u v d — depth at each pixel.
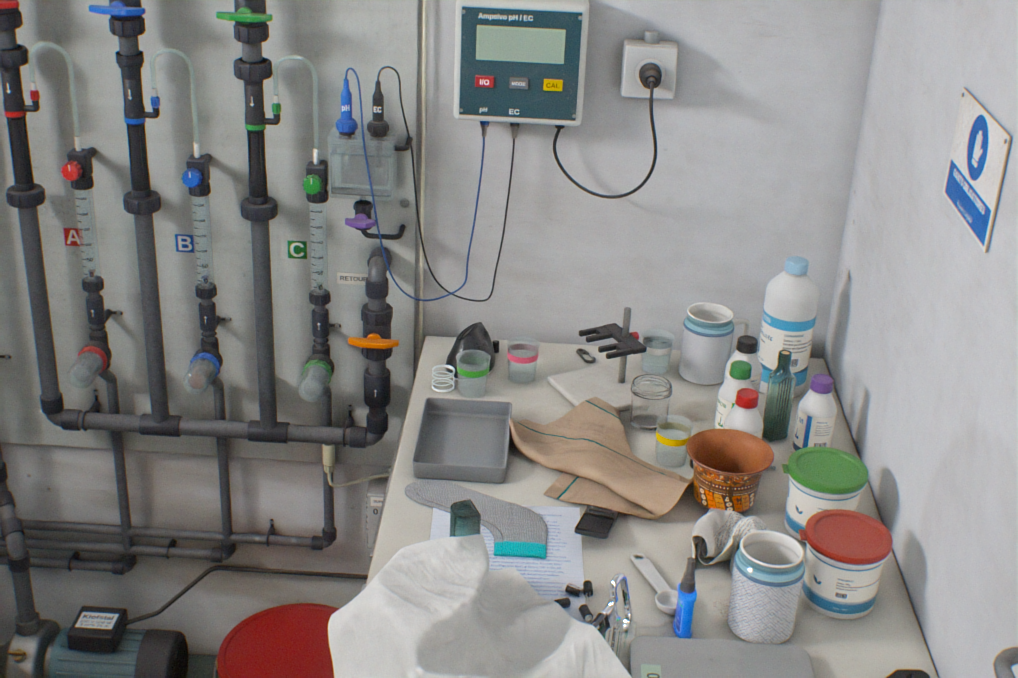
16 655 2.493
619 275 2.351
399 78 2.161
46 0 2.177
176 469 2.577
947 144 1.717
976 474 1.529
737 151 2.241
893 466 1.886
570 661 1.573
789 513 1.873
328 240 2.337
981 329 1.541
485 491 1.947
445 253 2.350
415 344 2.432
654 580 1.749
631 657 1.601
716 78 2.189
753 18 2.143
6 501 2.491
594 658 1.579
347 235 2.331
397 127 2.241
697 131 2.230
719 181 2.266
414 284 2.366
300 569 2.666
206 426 2.429
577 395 2.195
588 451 1.996
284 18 2.170
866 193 2.143
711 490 1.890
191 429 2.430
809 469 1.849
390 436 2.506
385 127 2.178
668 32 2.160
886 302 1.978
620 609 1.712
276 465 2.561
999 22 1.540
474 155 2.268
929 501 1.705
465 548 1.634
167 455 2.564
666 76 2.144
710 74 2.186
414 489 1.936
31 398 2.509
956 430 1.611
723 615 1.709
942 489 1.653
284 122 2.247
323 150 2.265
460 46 2.114
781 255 2.319
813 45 2.157
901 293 1.897
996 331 1.489
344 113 2.173
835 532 1.713
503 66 2.122
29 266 2.302
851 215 2.241
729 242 2.314
